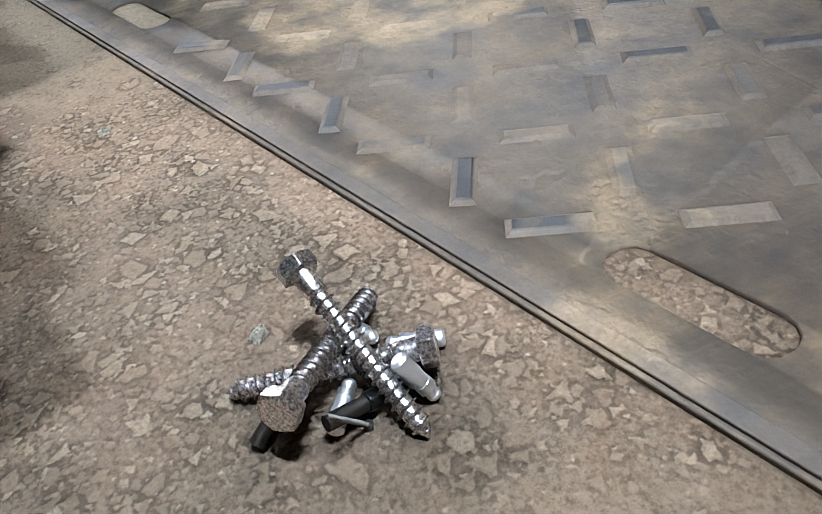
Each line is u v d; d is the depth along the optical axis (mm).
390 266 520
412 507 376
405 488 385
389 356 424
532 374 430
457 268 508
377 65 750
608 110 625
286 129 677
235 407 442
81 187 660
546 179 564
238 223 585
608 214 522
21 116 787
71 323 521
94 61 873
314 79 746
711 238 489
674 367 410
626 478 372
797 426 375
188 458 419
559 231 514
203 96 746
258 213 591
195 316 509
